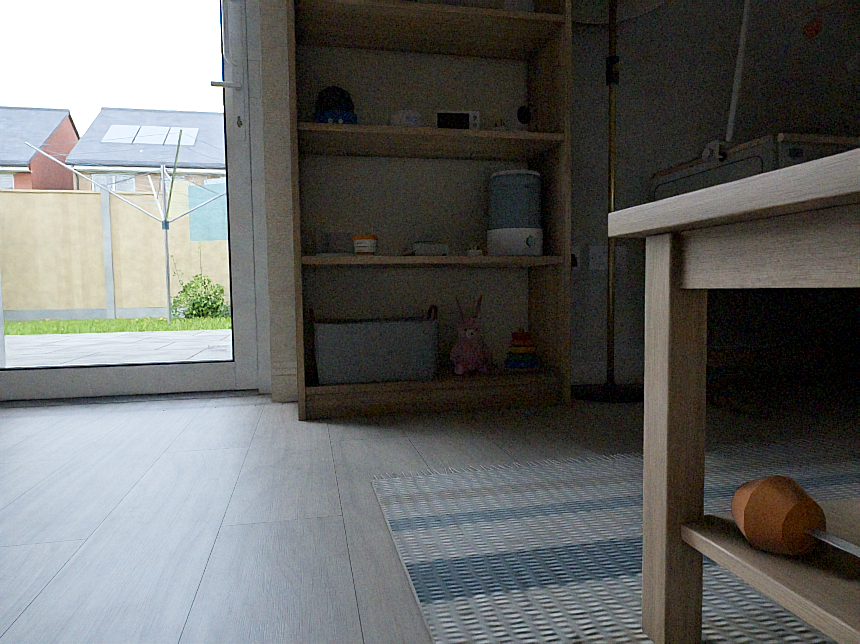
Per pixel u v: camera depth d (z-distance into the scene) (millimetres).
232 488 1027
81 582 699
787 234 400
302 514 902
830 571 439
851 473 1044
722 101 2104
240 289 1955
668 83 2055
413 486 1009
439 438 1352
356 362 1600
